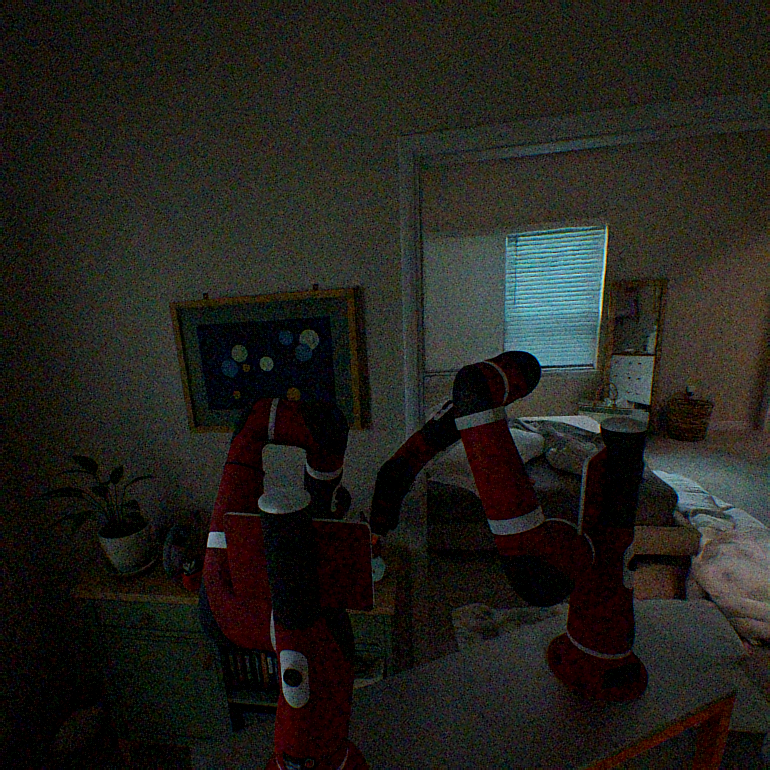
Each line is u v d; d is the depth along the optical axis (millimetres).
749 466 3999
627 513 981
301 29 1311
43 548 2063
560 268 4735
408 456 1312
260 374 1628
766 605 2211
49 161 1547
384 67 1304
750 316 4529
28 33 1439
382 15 1268
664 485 2762
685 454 4344
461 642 2334
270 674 1644
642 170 4331
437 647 2322
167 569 1550
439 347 5184
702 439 4648
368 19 1276
